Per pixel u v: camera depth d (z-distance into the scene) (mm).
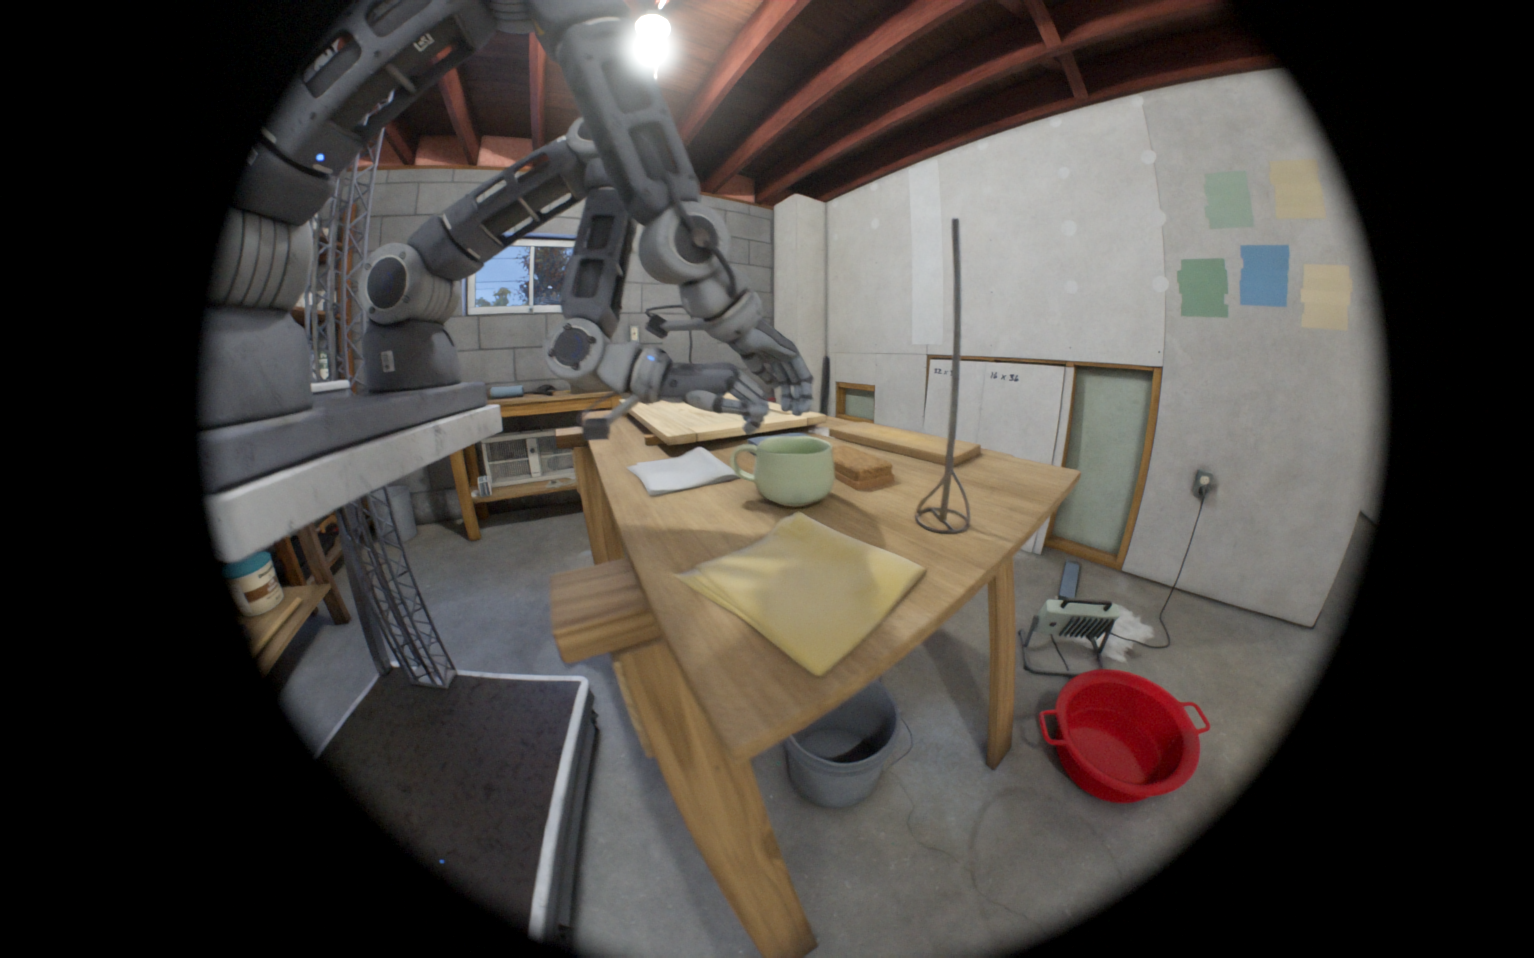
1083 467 1411
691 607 238
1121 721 551
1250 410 763
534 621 1003
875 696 646
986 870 324
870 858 391
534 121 1235
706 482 487
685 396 371
